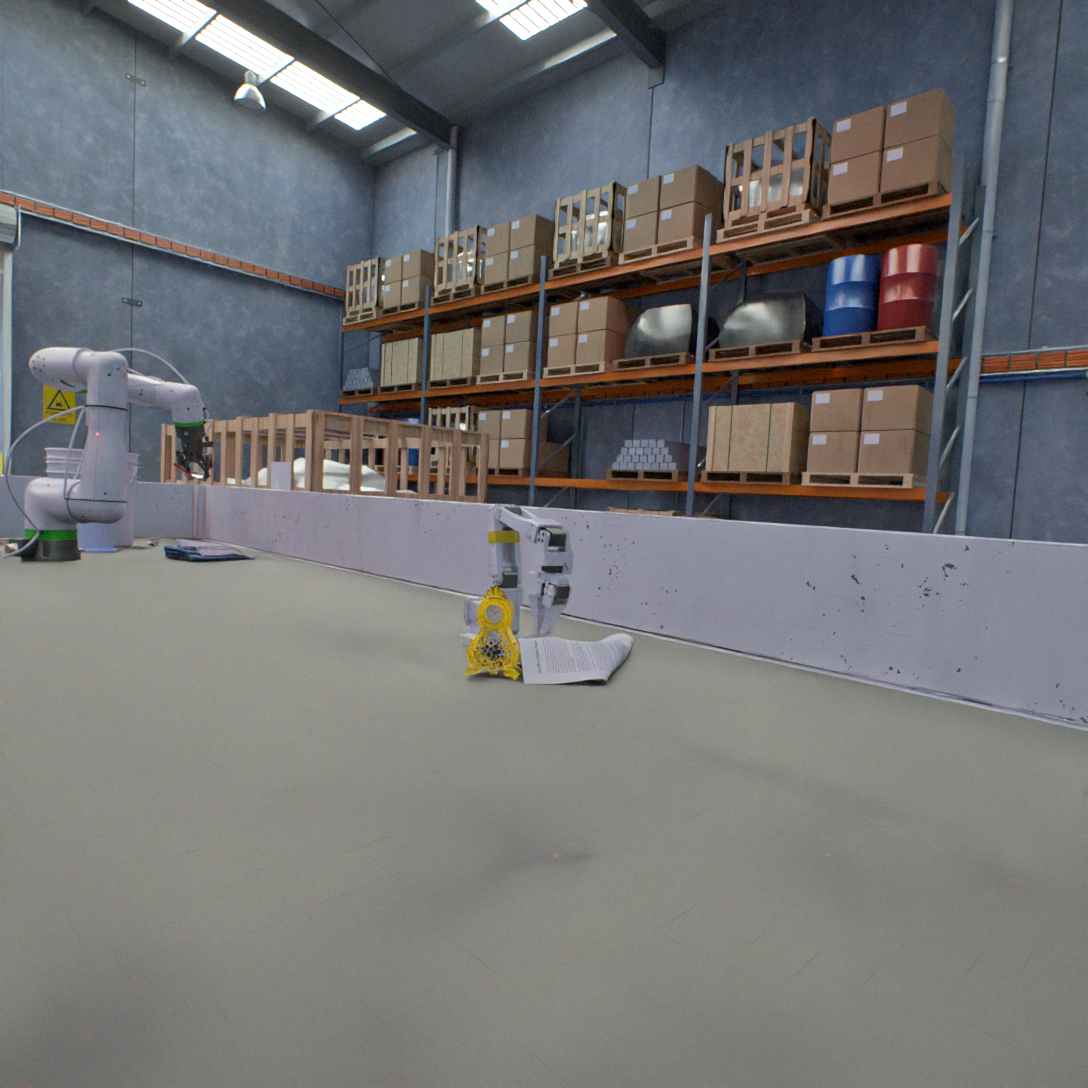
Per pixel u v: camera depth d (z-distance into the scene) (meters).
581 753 0.769
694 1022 0.378
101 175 11.750
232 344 13.568
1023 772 0.782
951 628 1.086
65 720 0.786
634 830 0.595
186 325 12.925
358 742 0.766
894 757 0.809
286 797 0.622
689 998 0.396
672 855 0.556
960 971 0.432
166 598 1.613
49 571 1.947
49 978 0.385
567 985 0.401
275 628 1.344
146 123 12.177
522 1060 0.346
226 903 0.462
